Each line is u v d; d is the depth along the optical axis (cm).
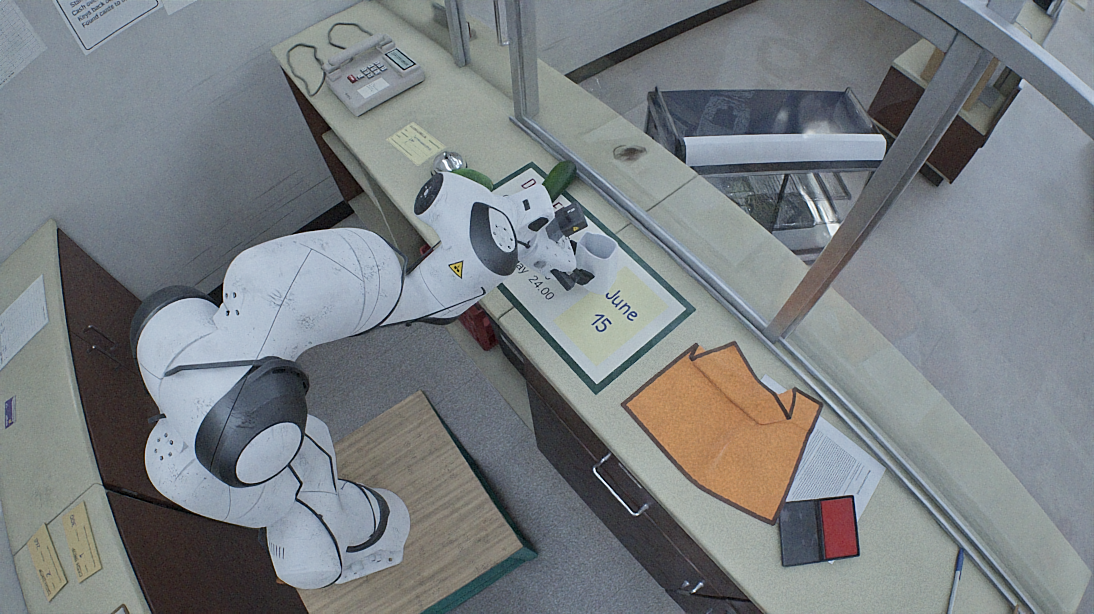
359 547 81.1
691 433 85.8
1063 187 246.0
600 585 156.1
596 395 89.6
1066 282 209.6
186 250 177.3
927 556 72.6
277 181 189.2
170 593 84.6
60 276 115.1
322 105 128.8
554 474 174.6
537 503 169.8
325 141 188.4
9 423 88.5
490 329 187.7
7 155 99.6
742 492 80.5
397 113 125.5
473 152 117.8
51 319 103.5
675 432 86.0
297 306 40.8
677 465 83.3
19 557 72.8
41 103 100.2
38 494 80.8
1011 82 201.8
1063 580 65.6
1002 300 204.7
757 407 85.4
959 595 68.3
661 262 102.6
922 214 229.7
